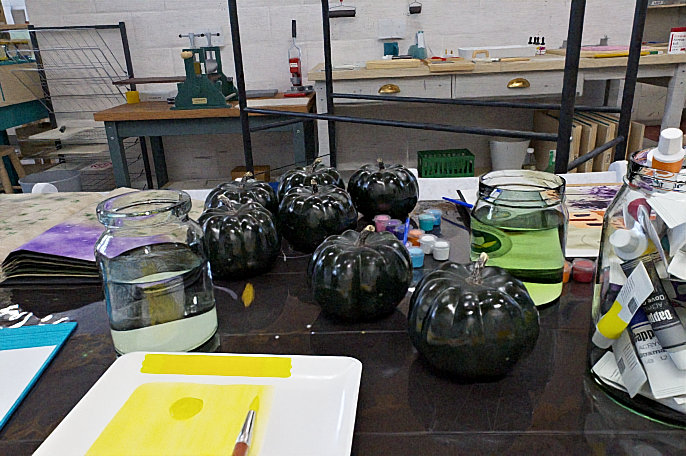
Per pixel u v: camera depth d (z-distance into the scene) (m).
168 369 0.489
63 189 2.757
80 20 3.151
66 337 0.568
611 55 2.421
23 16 3.727
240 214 0.679
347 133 3.327
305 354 0.525
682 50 2.427
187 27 3.146
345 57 3.174
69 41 3.193
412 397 0.457
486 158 3.355
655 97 5.330
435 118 3.280
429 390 0.465
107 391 0.461
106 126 2.718
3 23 3.688
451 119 3.279
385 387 0.471
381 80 2.502
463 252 0.743
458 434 0.417
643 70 2.474
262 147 3.375
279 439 0.408
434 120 3.284
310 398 0.451
